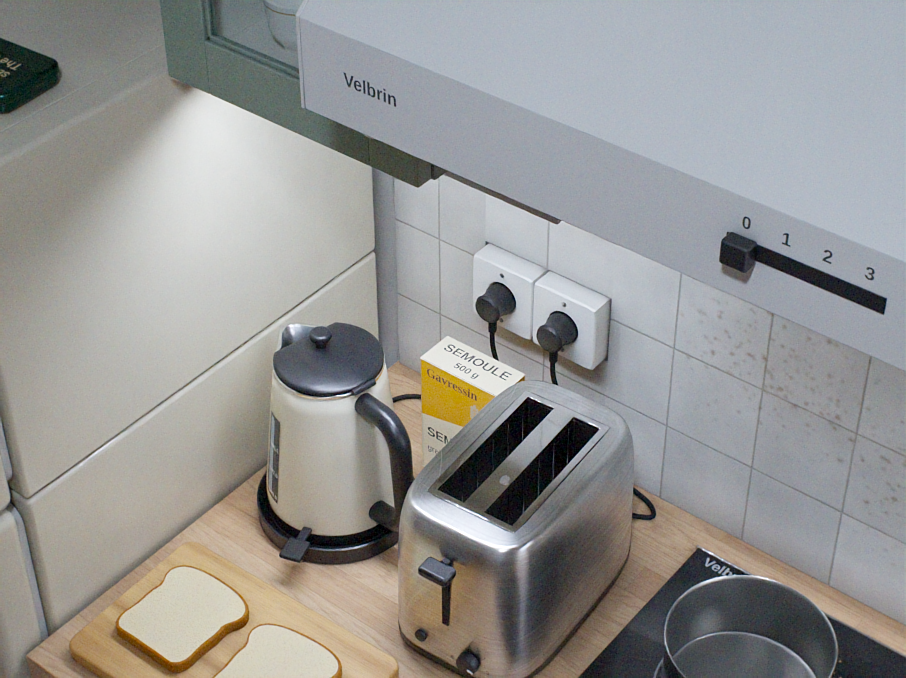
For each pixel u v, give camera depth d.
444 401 1.902
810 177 1.025
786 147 1.037
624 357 1.870
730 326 1.746
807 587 1.839
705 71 1.074
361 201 1.954
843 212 1.010
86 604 1.830
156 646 1.738
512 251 1.902
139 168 1.634
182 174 1.687
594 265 1.829
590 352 1.861
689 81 1.077
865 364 1.656
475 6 1.160
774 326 1.707
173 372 1.797
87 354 1.677
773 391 1.752
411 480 1.775
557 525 1.654
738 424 1.808
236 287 1.828
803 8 1.059
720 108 1.063
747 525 1.876
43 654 1.771
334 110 1.245
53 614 1.792
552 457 1.758
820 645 1.705
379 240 2.060
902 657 1.755
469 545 1.634
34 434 1.659
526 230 1.870
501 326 1.935
